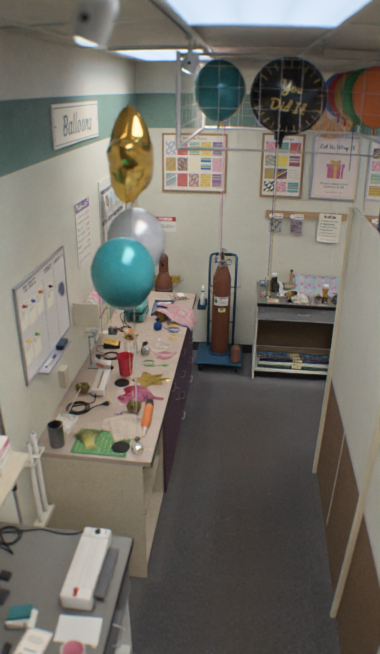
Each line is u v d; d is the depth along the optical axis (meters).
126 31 2.269
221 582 3.047
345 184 4.855
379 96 2.447
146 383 3.392
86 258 3.556
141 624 2.781
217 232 5.218
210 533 3.409
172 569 3.137
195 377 5.261
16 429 2.545
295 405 4.804
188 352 4.691
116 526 2.915
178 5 1.454
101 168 3.782
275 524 3.477
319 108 2.560
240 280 5.402
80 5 0.808
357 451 2.674
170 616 2.831
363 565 2.347
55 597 1.930
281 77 2.417
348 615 2.521
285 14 1.580
